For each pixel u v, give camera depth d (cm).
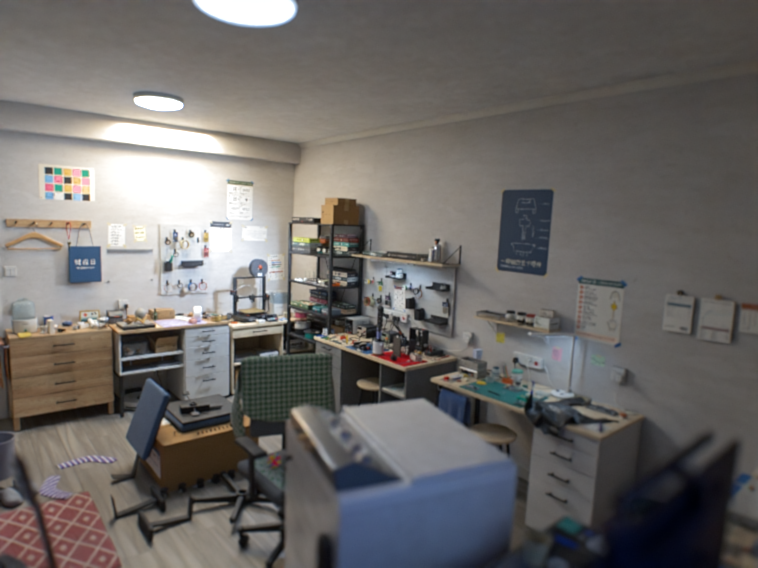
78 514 300.6
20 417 440.7
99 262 466.7
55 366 421.2
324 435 182.5
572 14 205.0
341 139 516.5
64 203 447.5
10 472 339.9
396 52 260.2
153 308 508.8
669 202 284.5
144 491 331.0
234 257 558.1
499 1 196.4
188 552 272.0
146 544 276.9
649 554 79.5
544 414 290.6
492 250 381.0
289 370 294.8
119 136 457.0
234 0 188.2
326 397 302.7
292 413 207.4
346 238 491.1
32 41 259.4
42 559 259.2
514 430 374.0
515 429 373.3
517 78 296.3
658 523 83.9
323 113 413.2
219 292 551.9
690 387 281.0
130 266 489.9
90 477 345.3
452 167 406.8
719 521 110.3
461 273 405.5
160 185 498.6
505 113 365.5
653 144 289.3
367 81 315.5
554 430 283.5
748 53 237.2
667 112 282.5
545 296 348.6
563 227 335.6
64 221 447.9
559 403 310.5
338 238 502.1
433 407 230.0
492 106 367.0
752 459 259.5
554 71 280.0
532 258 354.8
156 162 493.5
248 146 537.9
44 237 438.7
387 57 268.6
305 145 568.6
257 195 566.6
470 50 252.7
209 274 542.2
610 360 315.7
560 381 343.1
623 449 288.4
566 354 338.7
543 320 335.2
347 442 180.3
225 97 370.0
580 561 160.3
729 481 111.4
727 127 260.6
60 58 287.3
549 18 210.0
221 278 551.4
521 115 355.4
